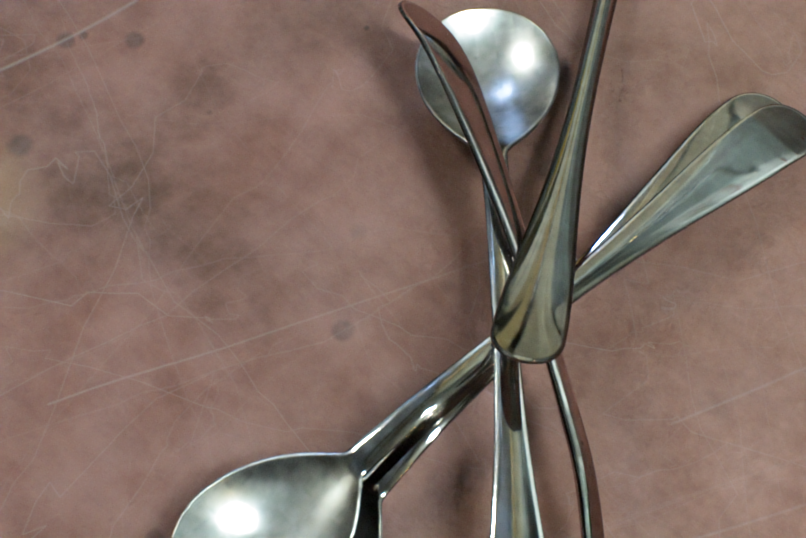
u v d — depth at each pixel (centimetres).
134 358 36.9
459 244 37.7
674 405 36.2
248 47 39.6
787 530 35.1
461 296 37.2
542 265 34.7
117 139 38.8
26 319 37.3
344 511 34.3
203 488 35.8
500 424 33.8
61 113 39.1
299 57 39.5
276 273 37.5
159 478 35.9
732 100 38.3
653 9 39.7
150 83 39.3
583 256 36.3
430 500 35.5
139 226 38.0
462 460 35.8
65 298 37.4
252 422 36.3
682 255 37.4
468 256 37.6
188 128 38.9
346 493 34.3
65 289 37.5
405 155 38.5
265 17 39.9
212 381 36.6
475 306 37.1
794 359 36.5
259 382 36.6
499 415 33.9
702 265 37.3
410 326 37.0
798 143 37.6
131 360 36.8
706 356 36.6
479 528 35.3
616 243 35.9
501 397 34.1
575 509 35.4
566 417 34.0
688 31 39.5
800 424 36.0
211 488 34.5
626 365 36.5
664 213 36.3
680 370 36.5
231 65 39.5
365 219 37.9
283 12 40.0
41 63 39.6
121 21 40.0
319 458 34.5
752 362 36.5
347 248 37.7
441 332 36.9
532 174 38.3
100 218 38.1
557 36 39.5
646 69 39.2
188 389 36.6
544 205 35.7
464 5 39.9
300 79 39.3
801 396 36.2
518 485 33.3
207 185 38.3
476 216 37.9
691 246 37.5
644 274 37.3
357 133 38.7
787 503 35.3
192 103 39.1
